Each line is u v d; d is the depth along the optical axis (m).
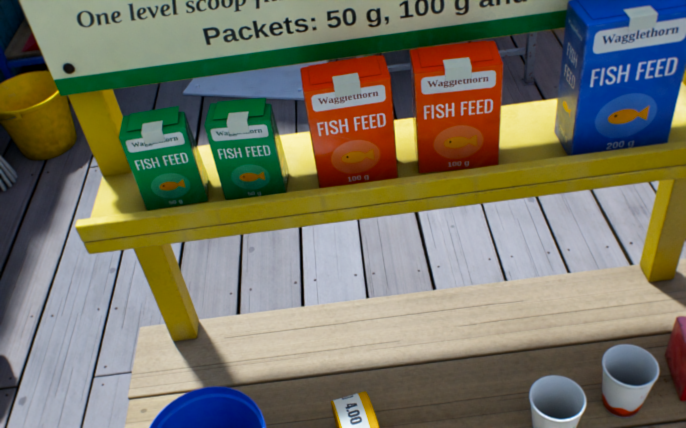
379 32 0.699
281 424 0.887
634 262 2.054
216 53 0.702
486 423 0.856
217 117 0.692
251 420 0.813
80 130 2.926
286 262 2.219
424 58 0.680
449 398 0.887
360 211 0.720
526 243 2.158
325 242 2.266
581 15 0.647
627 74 0.671
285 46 0.702
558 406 0.831
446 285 2.070
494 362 0.919
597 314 0.957
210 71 0.715
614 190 2.289
